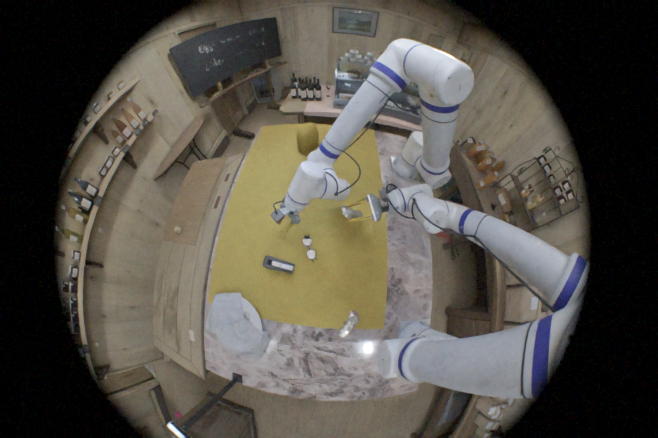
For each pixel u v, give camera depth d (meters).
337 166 0.921
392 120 1.325
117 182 0.521
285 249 0.767
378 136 1.031
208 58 0.731
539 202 0.451
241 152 2.106
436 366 0.207
